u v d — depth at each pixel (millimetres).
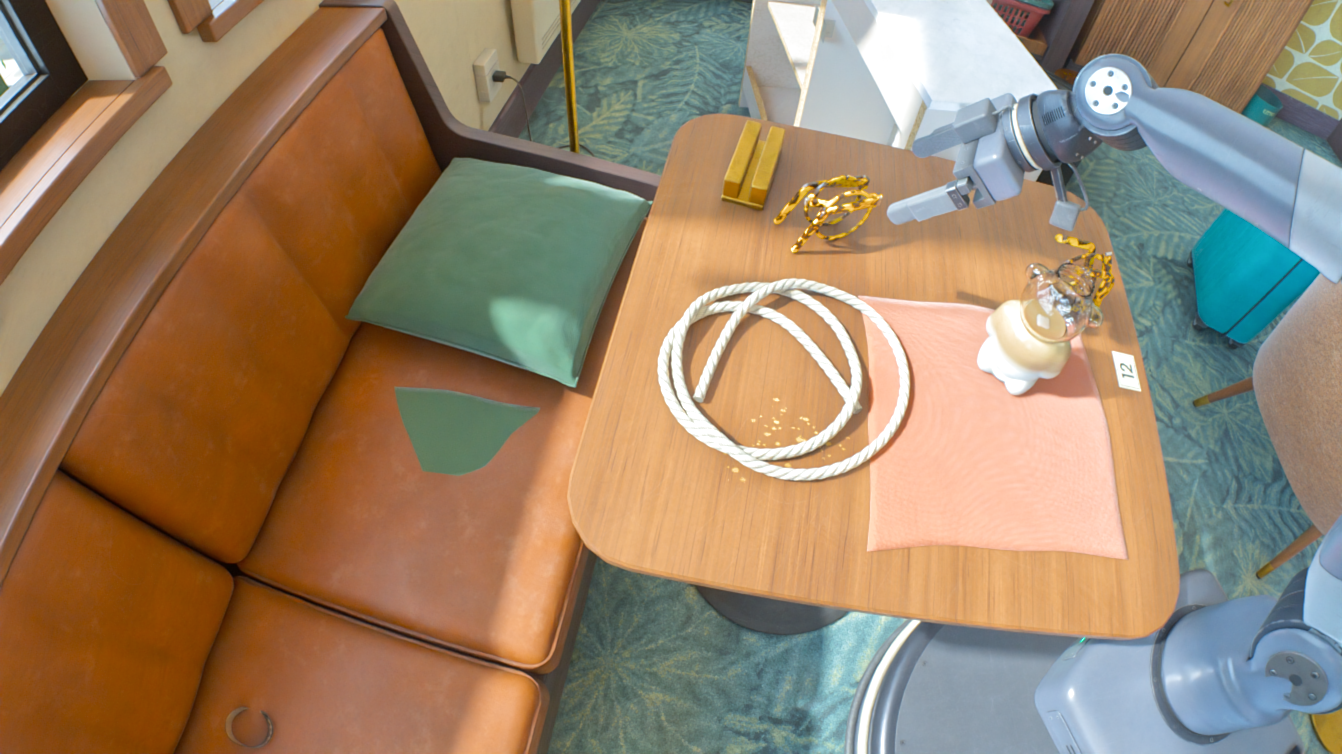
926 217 581
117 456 546
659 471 574
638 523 546
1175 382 1538
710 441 582
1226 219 1574
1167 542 539
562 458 891
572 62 1270
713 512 555
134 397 566
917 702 881
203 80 719
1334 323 974
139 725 541
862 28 1010
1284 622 395
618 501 557
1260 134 344
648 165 1891
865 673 1048
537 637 757
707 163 806
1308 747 957
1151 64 2156
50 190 504
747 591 519
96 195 592
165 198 652
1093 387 640
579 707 1085
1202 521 1304
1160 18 1989
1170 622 570
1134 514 557
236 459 728
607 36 2306
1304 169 316
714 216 753
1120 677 541
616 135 1965
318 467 856
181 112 696
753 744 1058
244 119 735
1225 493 1346
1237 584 1207
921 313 686
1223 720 451
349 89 856
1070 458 591
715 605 1195
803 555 535
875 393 627
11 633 402
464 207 977
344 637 733
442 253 928
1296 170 320
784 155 822
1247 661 434
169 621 606
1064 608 506
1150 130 408
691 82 2147
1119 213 1918
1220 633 486
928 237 753
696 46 2286
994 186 525
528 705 712
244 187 705
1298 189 319
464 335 906
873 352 654
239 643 708
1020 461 589
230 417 705
